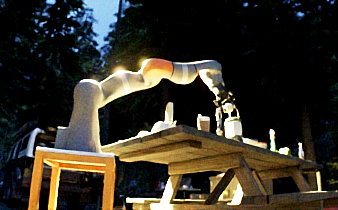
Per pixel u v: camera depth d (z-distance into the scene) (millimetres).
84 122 1317
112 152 1597
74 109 1339
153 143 1318
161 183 6930
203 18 12480
